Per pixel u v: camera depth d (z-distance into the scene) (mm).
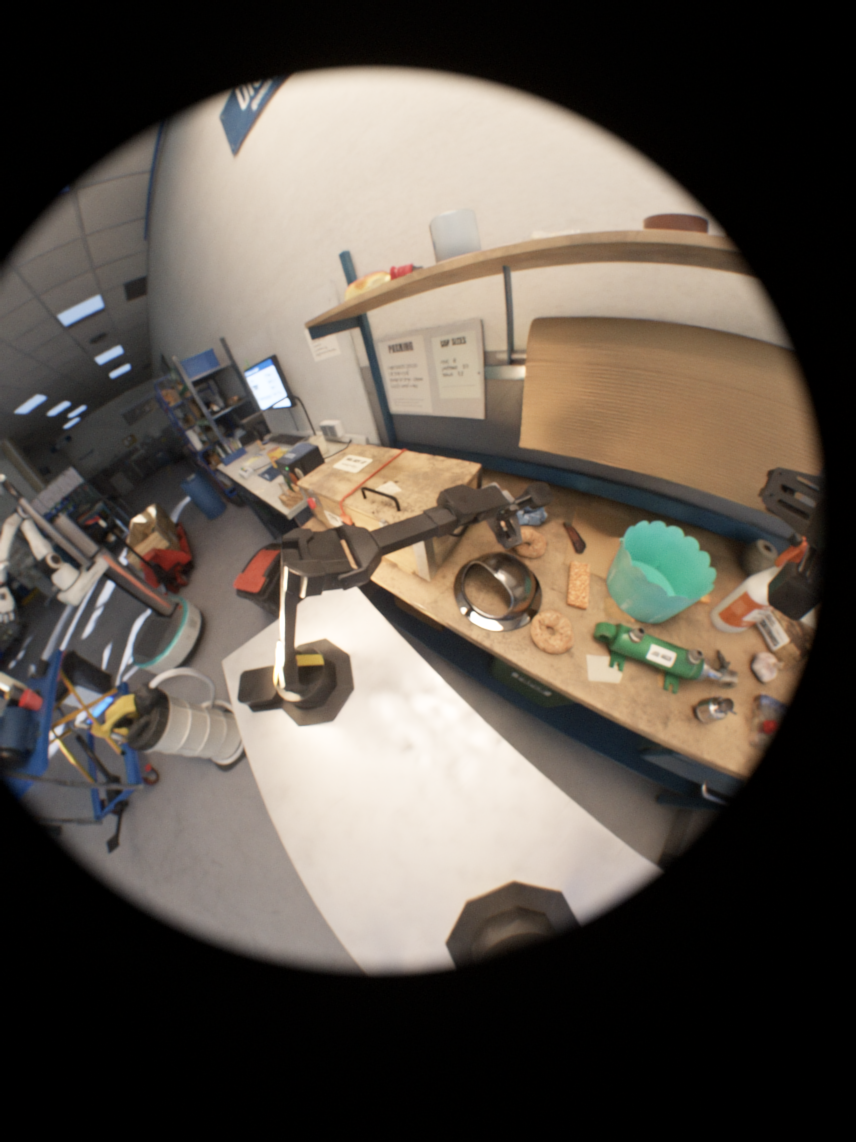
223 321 1384
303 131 314
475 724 378
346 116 252
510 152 212
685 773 217
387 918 156
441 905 162
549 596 456
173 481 5687
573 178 193
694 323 227
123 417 6667
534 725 819
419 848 243
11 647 2238
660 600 288
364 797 325
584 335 292
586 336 291
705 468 244
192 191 647
